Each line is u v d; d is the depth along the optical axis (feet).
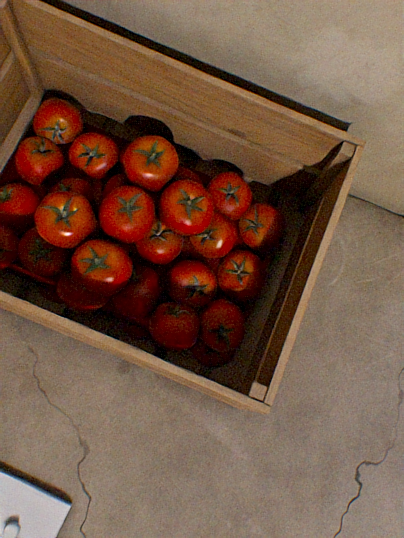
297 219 2.449
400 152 2.076
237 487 2.172
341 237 2.482
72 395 2.198
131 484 2.137
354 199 2.535
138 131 2.481
